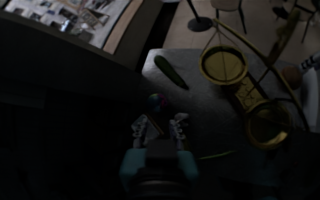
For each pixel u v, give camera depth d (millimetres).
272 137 197
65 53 255
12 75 129
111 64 411
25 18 331
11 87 154
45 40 186
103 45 1528
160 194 73
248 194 381
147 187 81
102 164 1095
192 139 411
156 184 86
